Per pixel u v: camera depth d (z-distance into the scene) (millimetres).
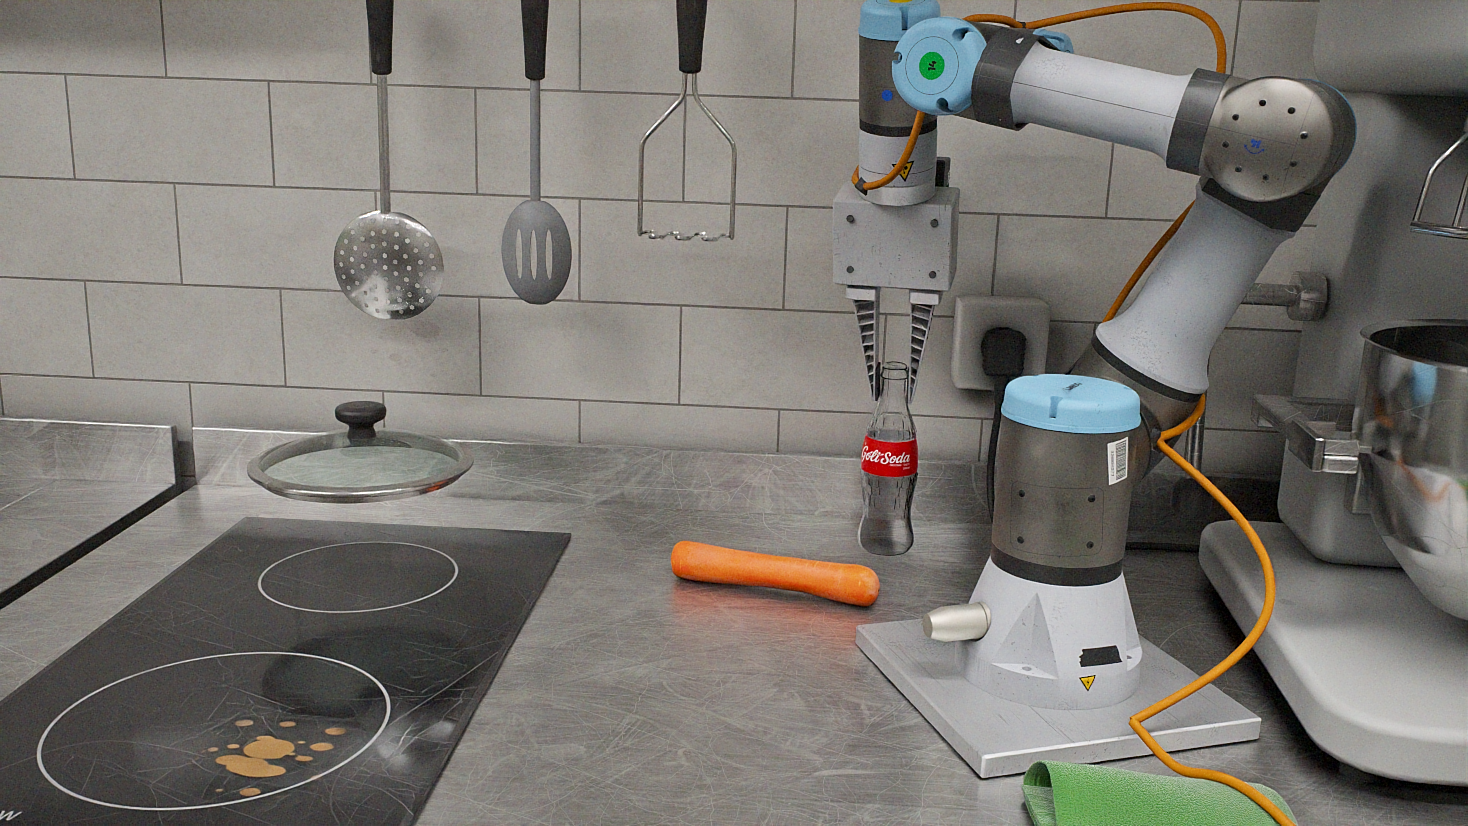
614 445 1297
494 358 1301
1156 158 1214
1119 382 937
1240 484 1261
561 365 1298
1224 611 1086
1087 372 959
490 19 1220
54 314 1318
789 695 913
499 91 1236
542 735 846
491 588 1074
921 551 1203
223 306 1305
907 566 1164
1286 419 936
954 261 1096
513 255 1205
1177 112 805
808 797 783
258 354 1315
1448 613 871
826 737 856
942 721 856
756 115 1227
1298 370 1107
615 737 847
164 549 1147
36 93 1263
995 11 1191
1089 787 754
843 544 1215
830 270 1259
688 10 1138
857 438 1298
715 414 1301
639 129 1237
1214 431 1274
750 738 851
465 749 826
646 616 1038
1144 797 748
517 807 762
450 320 1294
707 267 1265
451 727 845
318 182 1268
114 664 917
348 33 1231
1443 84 818
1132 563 1190
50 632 974
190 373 1324
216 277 1298
